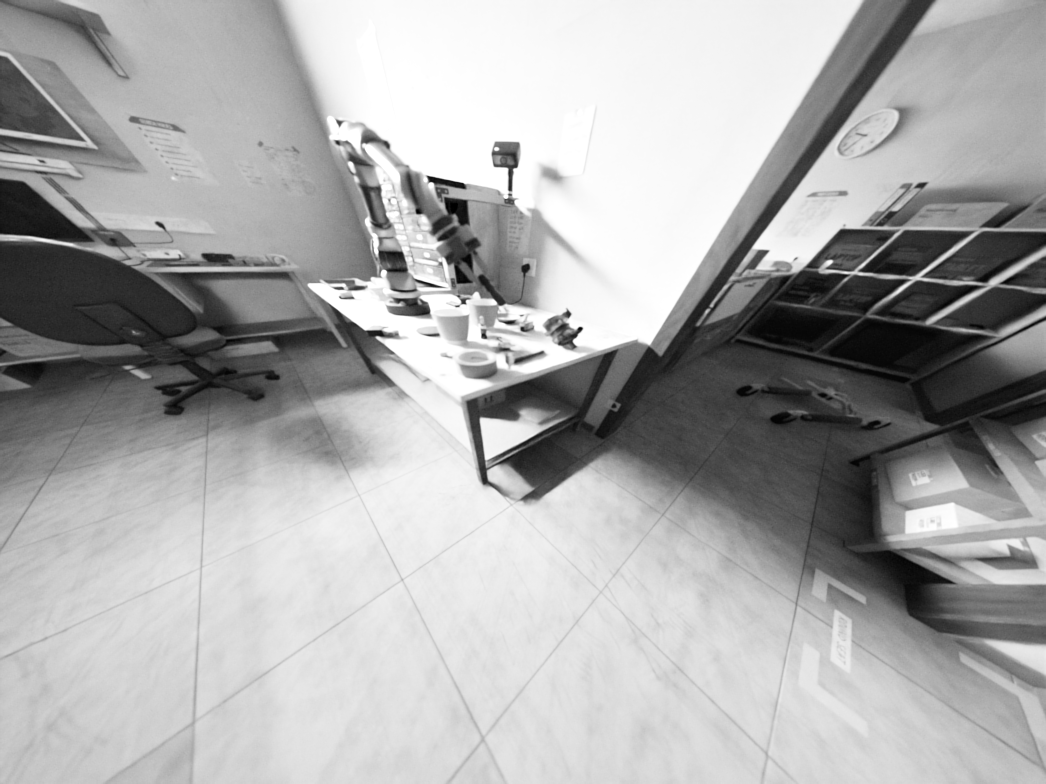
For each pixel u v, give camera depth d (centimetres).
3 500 86.5
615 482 109.6
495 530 88.3
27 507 85.0
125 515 84.7
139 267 124.8
